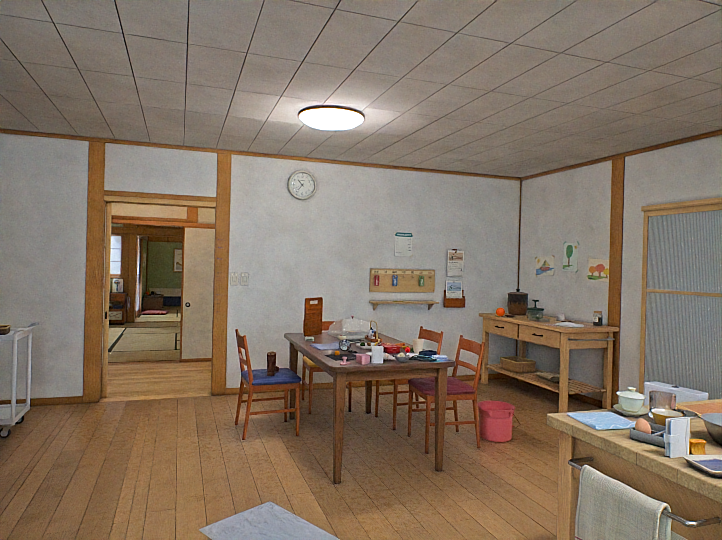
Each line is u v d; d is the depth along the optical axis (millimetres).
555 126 4091
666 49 2624
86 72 3157
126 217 6698
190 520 2722
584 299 5403
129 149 4975
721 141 4068
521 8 2247
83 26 2529
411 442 4008
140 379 5874
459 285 6171
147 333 9511
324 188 5621
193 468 3403
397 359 3346
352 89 3343
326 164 5626
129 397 5101
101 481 3169
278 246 5461
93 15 2411
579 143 4622
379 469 3464
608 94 3316
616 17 2305
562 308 5710
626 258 4907
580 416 1822
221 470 3382
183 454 3643
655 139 4415
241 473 3342
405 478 3328
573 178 5596
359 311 5769
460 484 3258
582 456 1758
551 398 5479
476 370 3880
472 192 6232
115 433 4044
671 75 2969
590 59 2772
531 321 5324
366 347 3823
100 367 4956
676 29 2405
